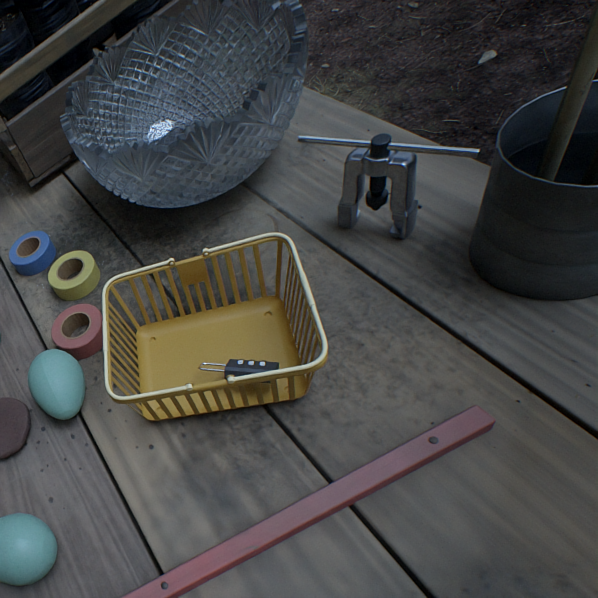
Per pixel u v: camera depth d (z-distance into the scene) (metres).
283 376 0.371
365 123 0.560
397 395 0.398
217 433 0.447
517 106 1.377
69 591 0.432
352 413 0.406
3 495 0.515
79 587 0.430
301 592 0.357
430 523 0.345
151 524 0.431
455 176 0.476
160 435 0.471
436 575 0.329
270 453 0.418
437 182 0.481
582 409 0.341
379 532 0.356
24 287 0.676
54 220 0.726
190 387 0.391
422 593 0.328
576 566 0.303
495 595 0.312
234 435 0.440
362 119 0.565
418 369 0.401
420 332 0.415
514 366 0.372
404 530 0.350
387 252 0.466
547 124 0.369
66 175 0.778
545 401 0.358
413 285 0.439
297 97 0.499
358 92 1.669
